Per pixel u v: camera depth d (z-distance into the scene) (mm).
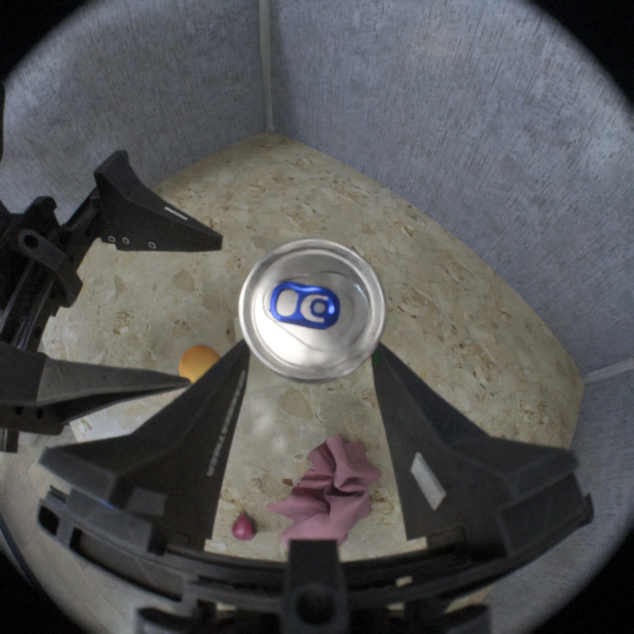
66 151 259
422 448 60
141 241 118
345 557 238
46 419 59
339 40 291
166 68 288
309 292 88
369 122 428
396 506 273
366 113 413
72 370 56
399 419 75
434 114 319
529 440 307
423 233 481
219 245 119
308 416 324
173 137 448
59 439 911
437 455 52
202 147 535
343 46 301
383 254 447
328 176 540
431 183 441
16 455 749
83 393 57
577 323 331
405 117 365
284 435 312
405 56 255
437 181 427
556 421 319
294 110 526
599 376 303
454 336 386
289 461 297
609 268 216
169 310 376
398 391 76
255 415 320
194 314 376
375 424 323
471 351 376
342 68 350
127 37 166
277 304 89
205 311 379
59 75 126
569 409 328
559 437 304
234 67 393
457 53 194
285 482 285
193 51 291
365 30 246
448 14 138
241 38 327
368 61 305
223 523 251
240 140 608
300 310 87
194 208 476
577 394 342
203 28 251
